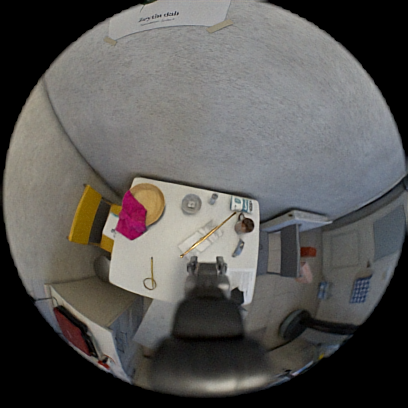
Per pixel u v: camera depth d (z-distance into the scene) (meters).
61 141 0.320
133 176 0.737
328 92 0.136
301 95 0.192
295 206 0.820
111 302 0.472
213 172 0.603
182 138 0.428
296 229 0.674
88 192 0.547
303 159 0.403
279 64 0.140
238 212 0.715
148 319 0.439
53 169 0.313
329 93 0.136
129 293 0.734
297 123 0.277
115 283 0.431
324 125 0.236
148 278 0.479
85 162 0.595
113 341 0.164
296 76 0.150
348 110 0.133
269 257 1.358
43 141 0.180
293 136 0.326
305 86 0.162
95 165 0.643
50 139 0.228
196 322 0.055
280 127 0.313
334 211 0.793
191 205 0.653
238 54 0.147
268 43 0.095
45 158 0.231
